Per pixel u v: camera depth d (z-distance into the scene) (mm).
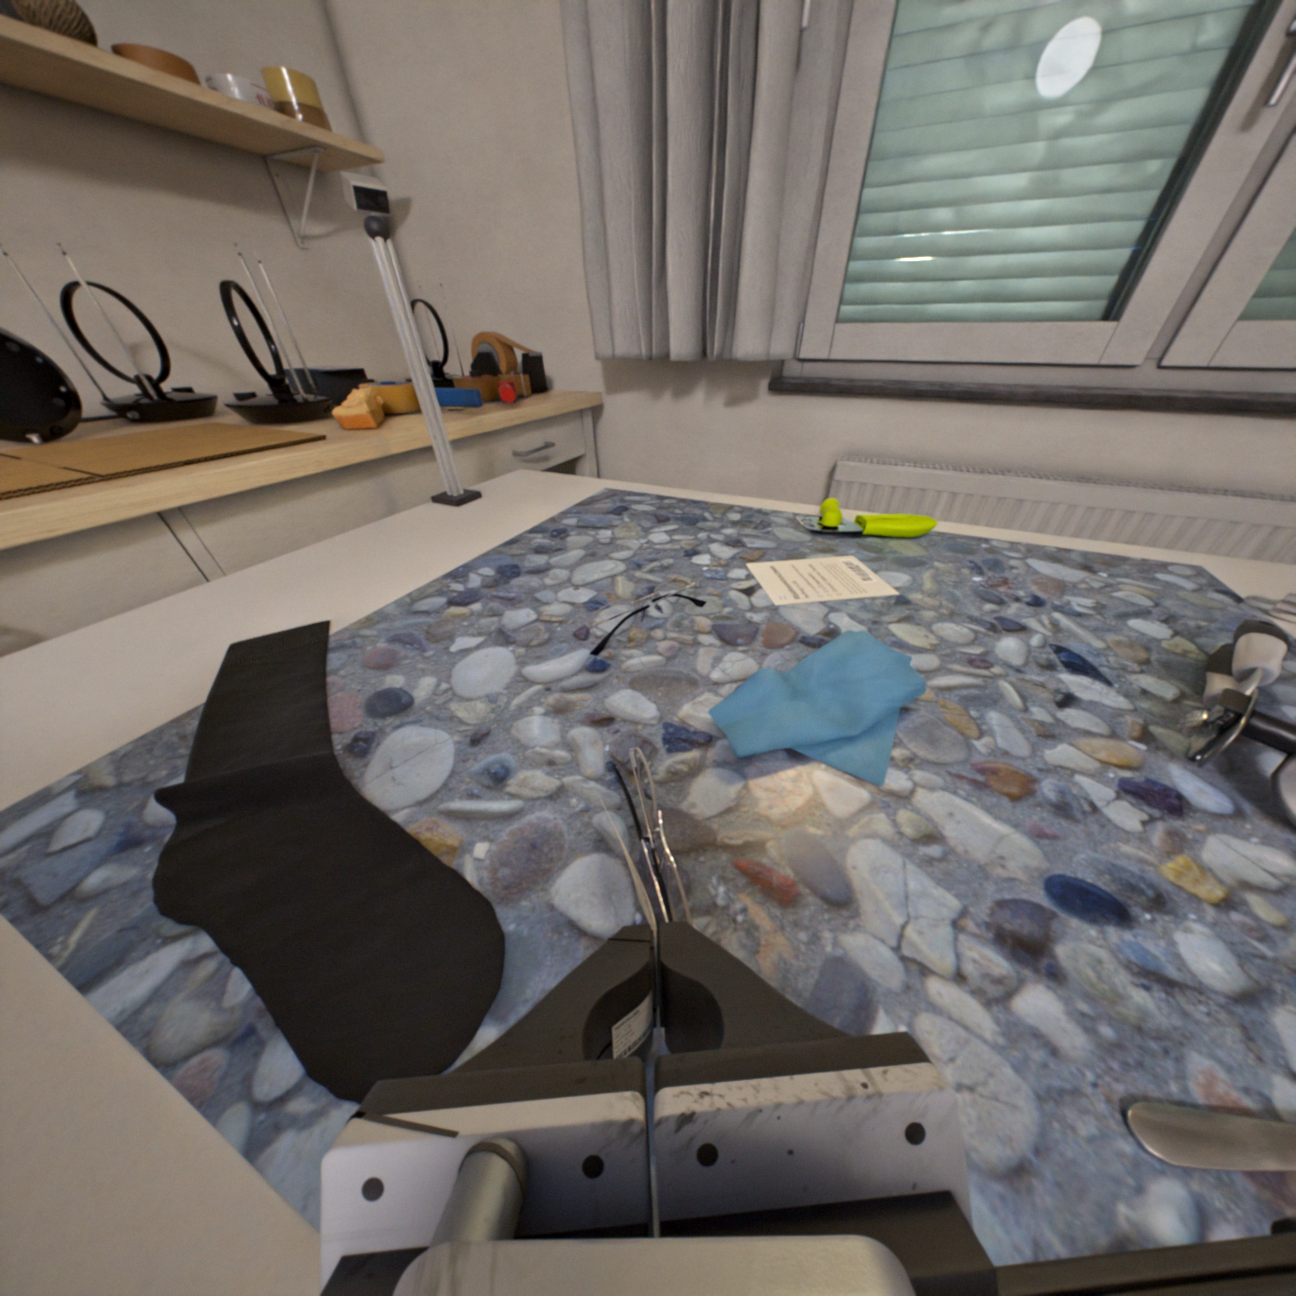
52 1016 187
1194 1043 179
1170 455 905
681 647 404
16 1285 134
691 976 103
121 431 751
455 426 841
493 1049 84
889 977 197
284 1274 135
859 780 284
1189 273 845
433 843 249
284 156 999
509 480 861
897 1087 60
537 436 1100
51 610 474
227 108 800
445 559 562
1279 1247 55
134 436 678
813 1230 55
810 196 844
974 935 211
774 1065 65
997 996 192
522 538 617
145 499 496
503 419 945
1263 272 812
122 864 239
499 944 206
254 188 1007
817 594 484
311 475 670
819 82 757
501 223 1156
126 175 844
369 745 308
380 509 781
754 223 786
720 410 1201
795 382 1072
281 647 401
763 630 427
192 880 230
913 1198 58
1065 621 440
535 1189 57
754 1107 59
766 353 921
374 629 428
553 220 1105
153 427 782
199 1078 171
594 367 1271
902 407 1038
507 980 196
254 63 960
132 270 877
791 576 520
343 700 346
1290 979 197
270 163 1017
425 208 1209
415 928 211
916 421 1042
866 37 840
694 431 1261
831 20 713
